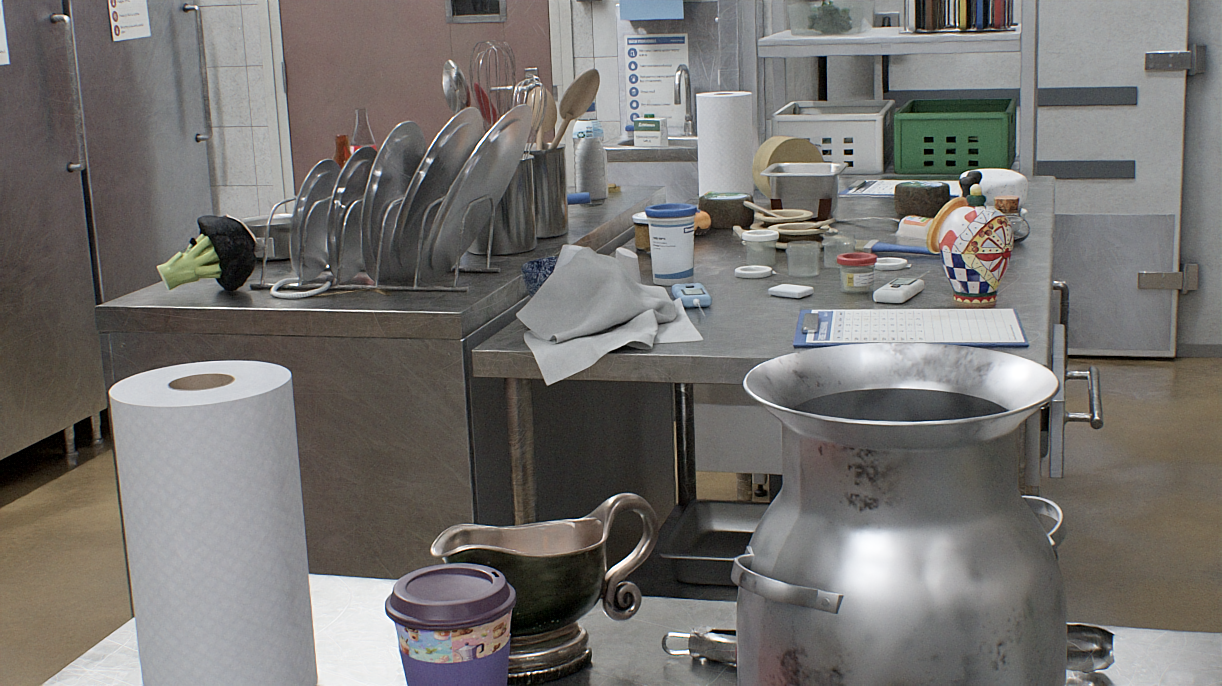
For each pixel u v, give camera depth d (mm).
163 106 5092
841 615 747
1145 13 5173
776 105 4412
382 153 2449
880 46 3894
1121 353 5434
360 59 5248
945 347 854
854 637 744
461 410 2358
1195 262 5384
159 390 1109
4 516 4317
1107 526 3911
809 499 773
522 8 5068
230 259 2499
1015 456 773
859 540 753
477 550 1130
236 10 5323
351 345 2381
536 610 1150
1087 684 1052
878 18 5379
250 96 5380
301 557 1146
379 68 5238
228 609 1101
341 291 2511
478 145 2365
